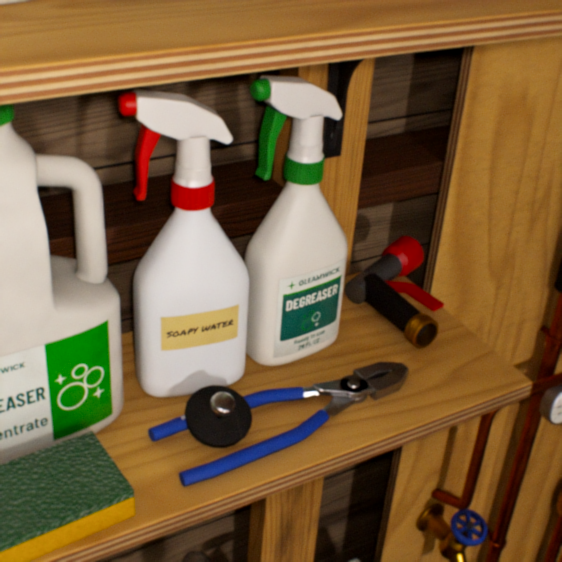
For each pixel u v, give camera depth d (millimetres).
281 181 902
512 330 1176
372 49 553
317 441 754
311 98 728
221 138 694
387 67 990
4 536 609
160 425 742
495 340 1167
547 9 618
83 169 661
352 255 1108
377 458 1351
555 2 637
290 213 772
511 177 1022
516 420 1295
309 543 1214
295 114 725
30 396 679
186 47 490
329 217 794
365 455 761
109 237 811
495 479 1350
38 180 642
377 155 986
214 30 520
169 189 882
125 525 662
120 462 718
